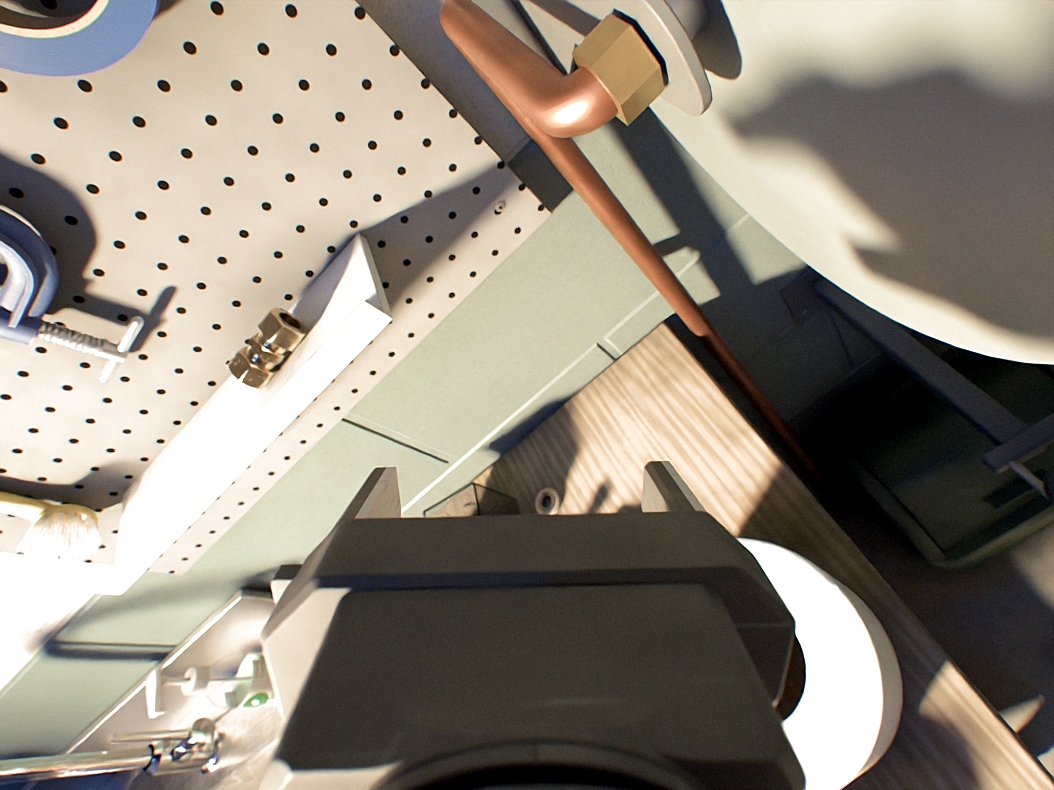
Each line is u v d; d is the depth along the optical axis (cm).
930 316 21.4
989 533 75.3
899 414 81.2
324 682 9.5
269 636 12.1
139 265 36.1
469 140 38.0
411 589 11.7
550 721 8.5
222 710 79.7
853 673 31.7
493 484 67.6
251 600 69.5
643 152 46.2
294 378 34.7
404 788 7.6
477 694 9.2
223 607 69.6
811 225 25.3
